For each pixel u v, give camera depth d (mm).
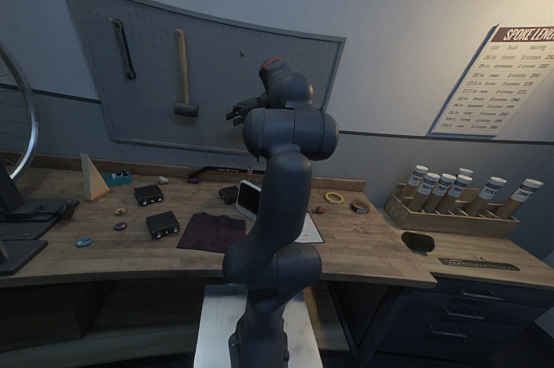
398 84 1159
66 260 816
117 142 1210
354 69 1107
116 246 875
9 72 1055
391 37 1061
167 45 1002
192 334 1317
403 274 935
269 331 655
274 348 666
